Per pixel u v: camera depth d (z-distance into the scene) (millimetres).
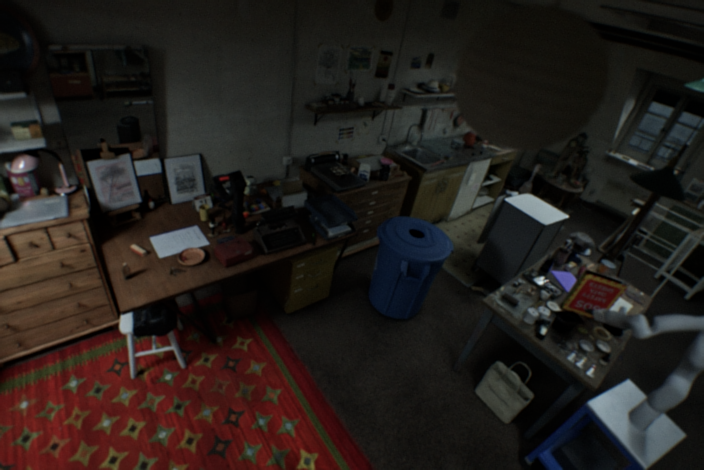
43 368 2098
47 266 1895
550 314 2148
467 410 2327
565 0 2503
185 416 2022
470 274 3590
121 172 2167
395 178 3266
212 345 2455
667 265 3909
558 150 5683
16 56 1606
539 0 2926
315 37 2600
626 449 1476
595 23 3837
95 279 2130
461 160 3781
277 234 2318
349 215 2583
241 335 2565
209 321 2622
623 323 1513
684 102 4257
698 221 4026
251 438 1982
